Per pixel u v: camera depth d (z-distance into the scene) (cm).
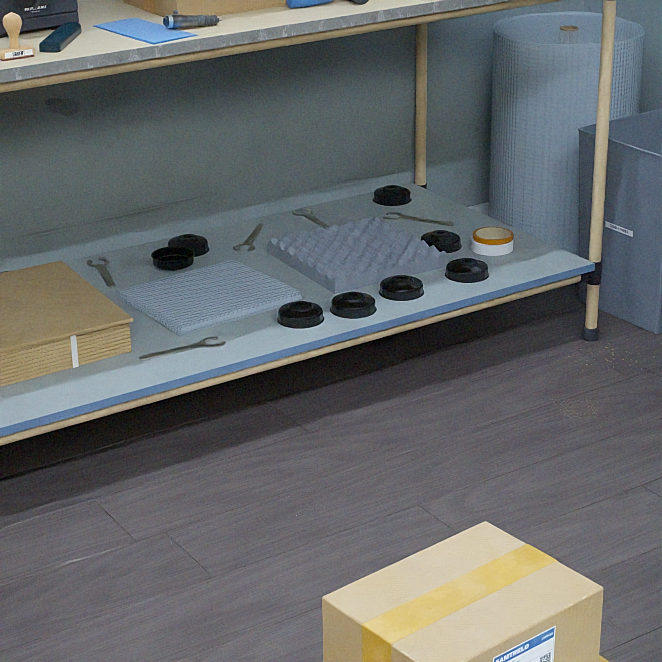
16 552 281.5
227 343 316.0
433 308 331.3
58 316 309.4
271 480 304.5
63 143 353.4
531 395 337.2
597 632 165.8
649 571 272.7
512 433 321.1
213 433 323.1
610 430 321.7
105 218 365.8
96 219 364.6
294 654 251.8
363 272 343.6
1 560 279.1
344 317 327.1
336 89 389.7
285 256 355.7
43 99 347.1
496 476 304.6
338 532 286.3
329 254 353.5
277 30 284.7
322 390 341.0
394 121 403.0
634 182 357.5
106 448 317.7
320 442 318.7
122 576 273.7
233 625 259.5
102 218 365.4
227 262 357.7
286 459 312.3
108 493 300.7
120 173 364.0
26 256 357.8
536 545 281.1
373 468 308.3
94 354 308.3
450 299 335.5
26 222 354.9
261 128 381.3
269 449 316.3
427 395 338.0
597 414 328.5
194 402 336.5
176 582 271.7
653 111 381.2
